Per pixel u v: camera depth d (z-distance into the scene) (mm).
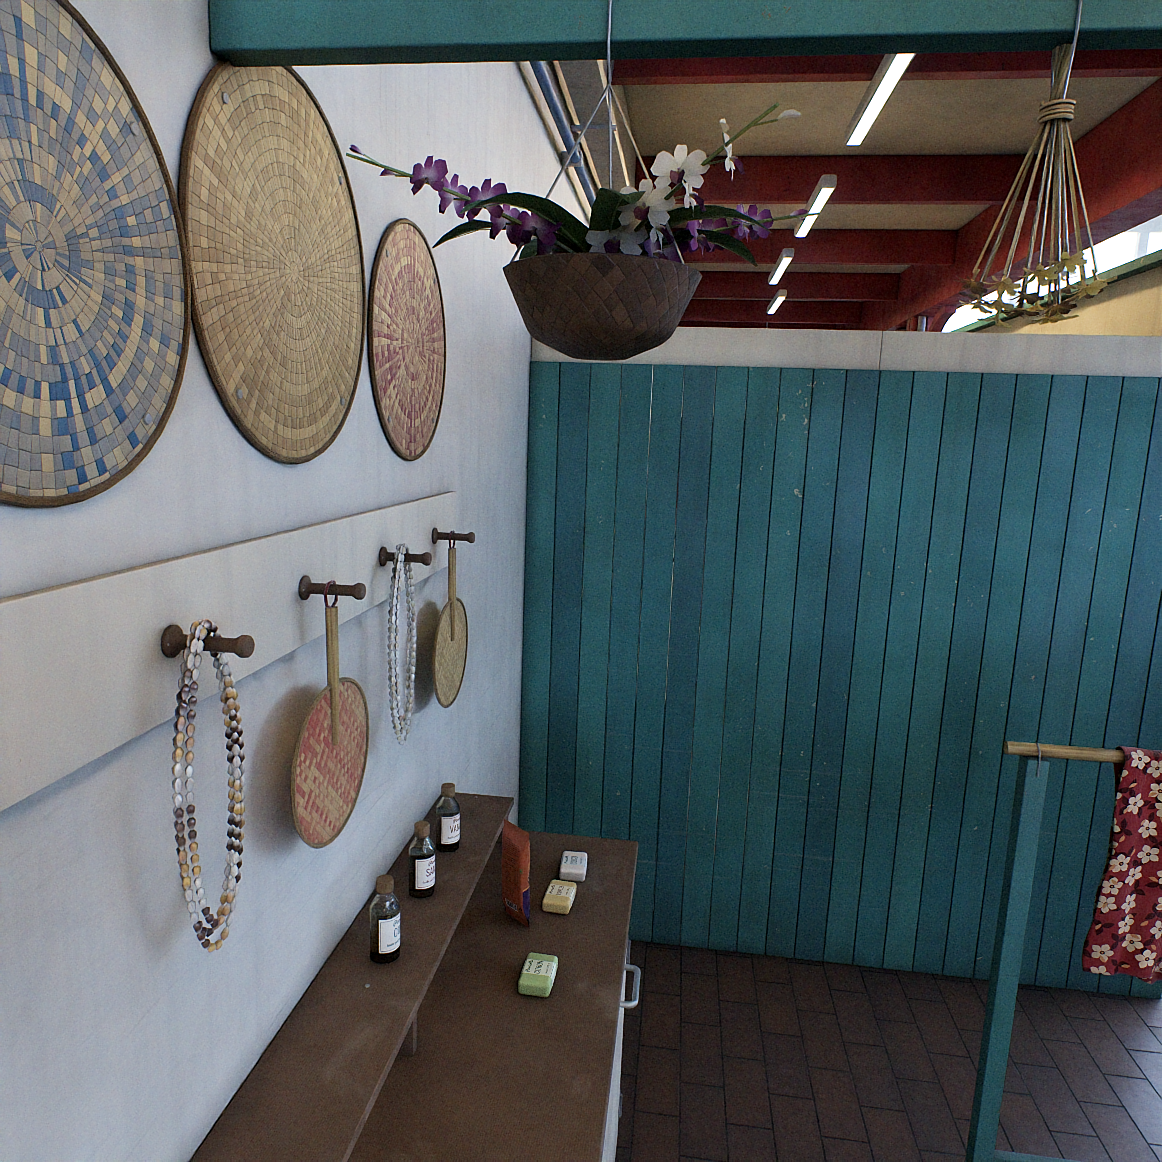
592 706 2890
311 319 1131
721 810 2891
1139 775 1713
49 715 683
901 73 3977
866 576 2693
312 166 1109
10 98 620
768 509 2699
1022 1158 1903
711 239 908
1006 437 2567
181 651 861
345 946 1363
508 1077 1235
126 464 775
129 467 774
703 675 2819
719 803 2888
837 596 2716
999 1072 1857
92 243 713
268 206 1001
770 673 2788
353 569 1305
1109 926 1772
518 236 850
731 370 2642
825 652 2752
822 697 2778
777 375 2626
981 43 798
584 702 2892
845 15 791
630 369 2683
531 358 2739
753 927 2948
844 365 2613
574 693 2891
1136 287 3160
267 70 982
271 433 1042
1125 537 2570
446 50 854
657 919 2992
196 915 843
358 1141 1116
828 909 2901
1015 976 1815
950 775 2765
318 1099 1053
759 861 2904
